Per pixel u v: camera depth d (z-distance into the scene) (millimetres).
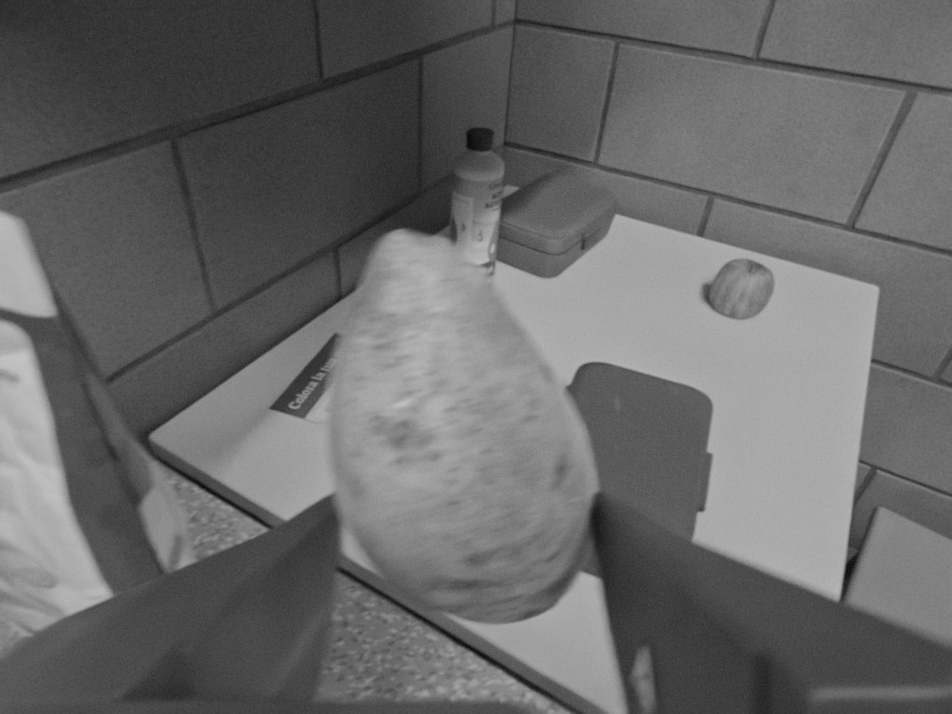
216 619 75
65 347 149
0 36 426
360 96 764
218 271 667
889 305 958
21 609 243
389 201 898
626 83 988
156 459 683
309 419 654
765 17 857
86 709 56
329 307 862
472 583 119
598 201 939
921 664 63
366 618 318
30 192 477
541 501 110
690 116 965
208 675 73
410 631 313
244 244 685
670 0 900
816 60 848
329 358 734
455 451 99
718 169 984
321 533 118
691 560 93
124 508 185
